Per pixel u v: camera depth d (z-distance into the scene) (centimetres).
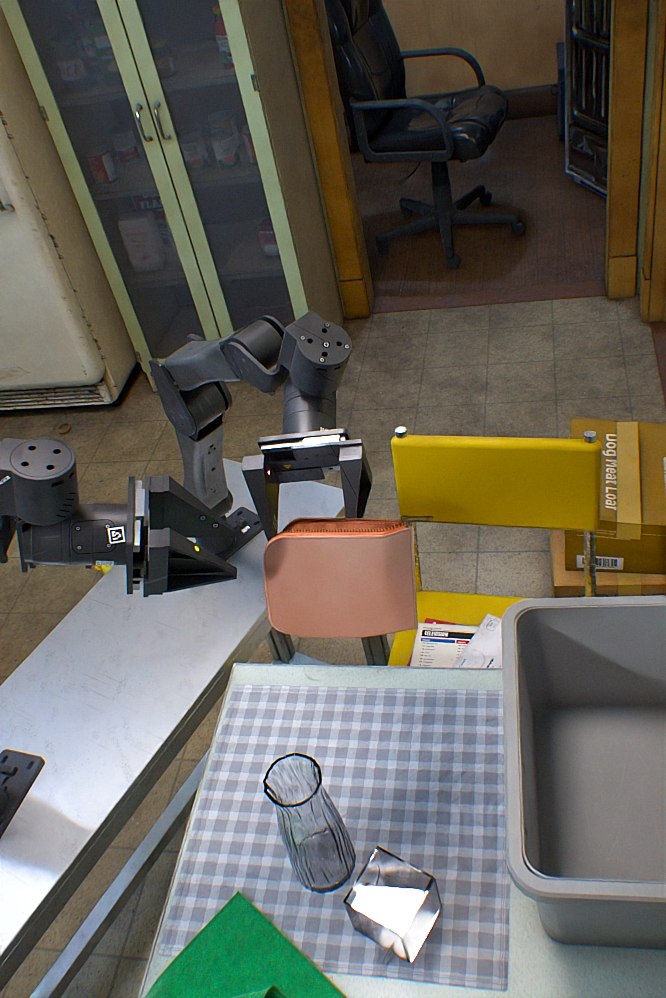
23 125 274.3
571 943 100.2
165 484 90.5
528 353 316.6
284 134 281.2
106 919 177.7
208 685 137.3
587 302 333.8
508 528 255.0
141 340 325.1
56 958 187.1
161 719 133.7
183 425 127.6
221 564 88.9
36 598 269.7
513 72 463.0
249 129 265.9
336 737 126.8
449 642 168.6
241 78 255.3
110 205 309.6
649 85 282.2
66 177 298.4
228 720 132.4
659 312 313.7
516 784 95.2
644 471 199.8
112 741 132.4
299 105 299.9
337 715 129.5
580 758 117.3
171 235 304.8
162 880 195.6
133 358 343.3
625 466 199.1
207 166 276.0
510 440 155.7
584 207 389.7
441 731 124.4
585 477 154.5
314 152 314.2
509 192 414.0
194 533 94.2
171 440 317.4
